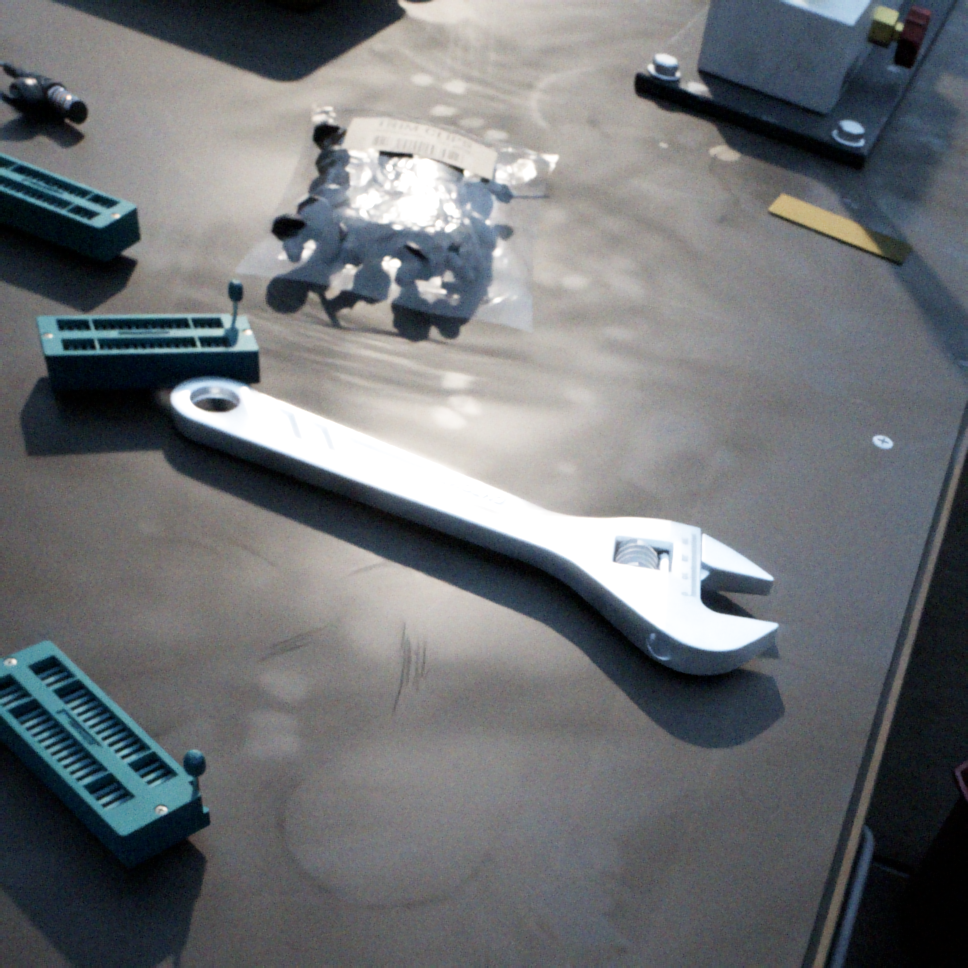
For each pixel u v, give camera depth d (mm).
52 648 298
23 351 393
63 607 329
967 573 2053
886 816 1660
